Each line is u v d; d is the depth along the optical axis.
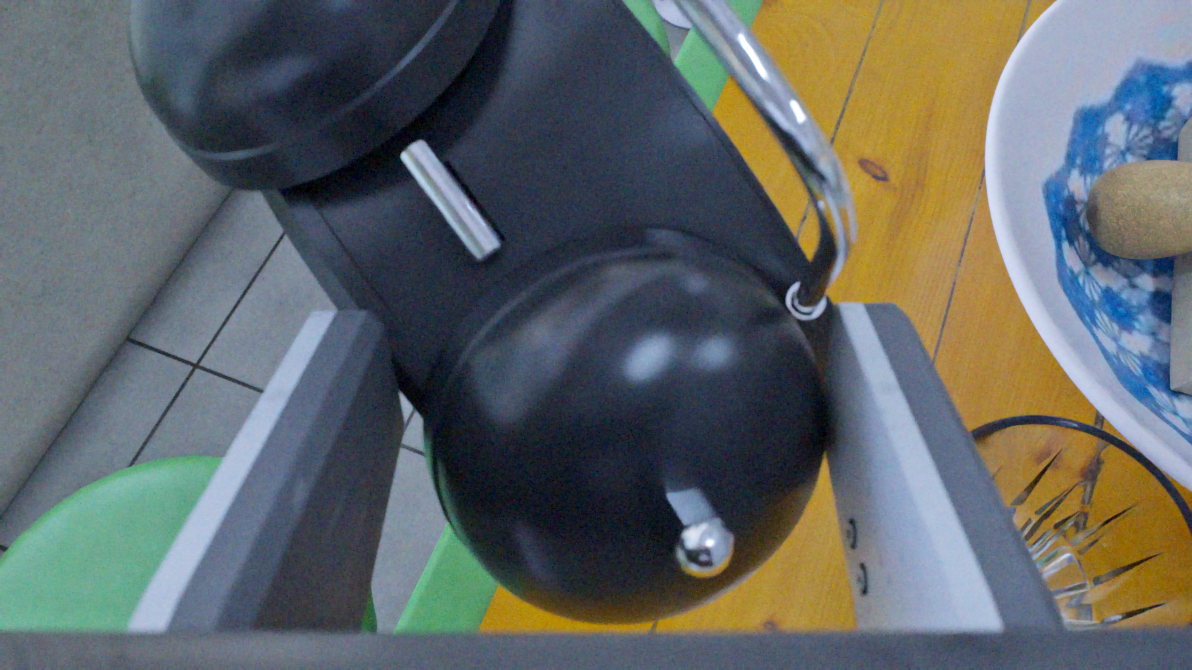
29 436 1.173
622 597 0.115
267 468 0.093
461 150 0.125
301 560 0.090
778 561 0.370
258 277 1.332
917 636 0.059
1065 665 0.057
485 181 0.124
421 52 0.116
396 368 0.125
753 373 0.109
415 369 0.124
